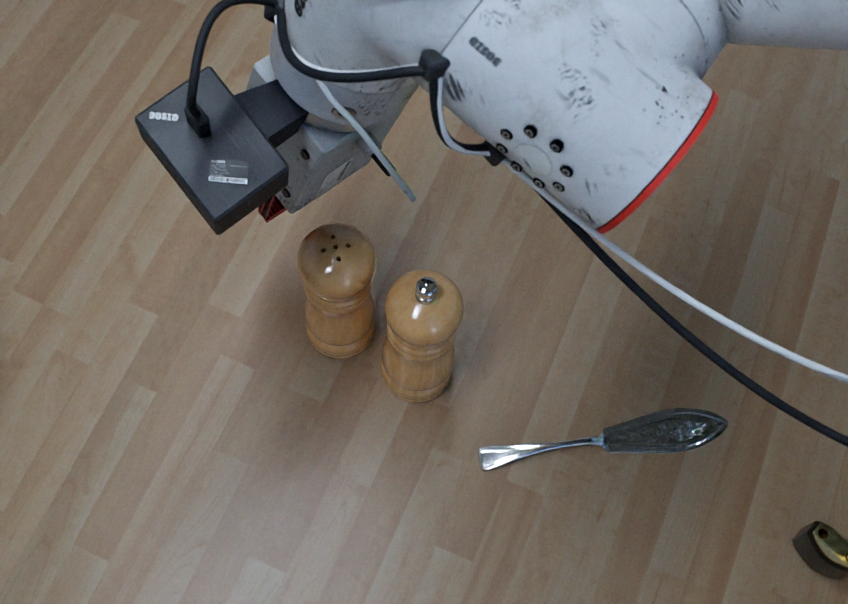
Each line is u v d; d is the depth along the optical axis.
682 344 0.768
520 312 0.772
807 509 0.718
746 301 0.787
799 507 0.718
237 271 0.774
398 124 0.839
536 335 0.765
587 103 0.400
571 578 0.689
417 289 0.616
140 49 0.859
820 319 0.784
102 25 0.868
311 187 0.571
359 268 0.643
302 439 0.721
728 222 0.816
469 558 0.692
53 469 0.701
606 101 0.399
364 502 0.704
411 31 0.407
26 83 0.838
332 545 0.691
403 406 0.736
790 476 0.728
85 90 0.838
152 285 0.766
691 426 0.740
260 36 0.871
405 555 0.690
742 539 0.707
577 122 0.403
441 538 0.697
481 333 0.763
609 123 0.401
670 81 0.406
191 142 0.481
